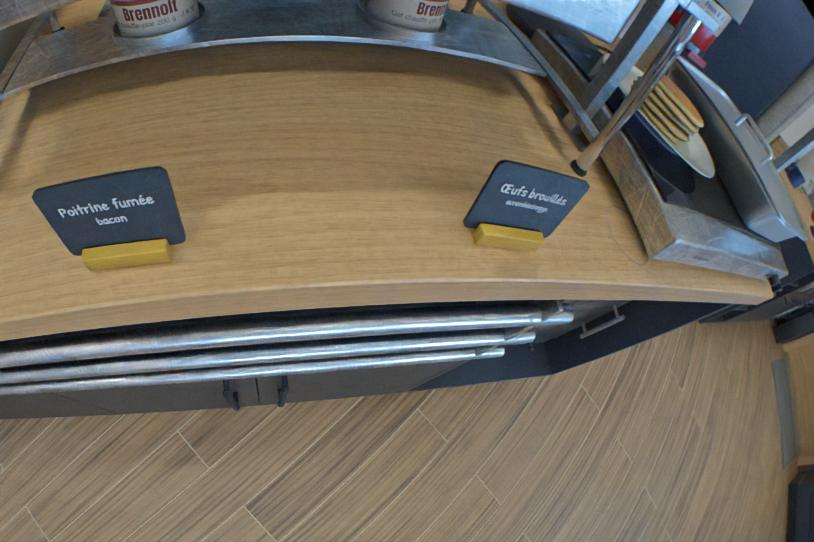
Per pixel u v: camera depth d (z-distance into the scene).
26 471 1.114
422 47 0.261
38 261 0.266
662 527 0.909
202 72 0.312
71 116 0.308
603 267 0.245
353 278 0.249
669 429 1.006
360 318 0.326
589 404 1.068
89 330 0.564
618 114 0.187
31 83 0.269
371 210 0.262
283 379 0.586
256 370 0.477
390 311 0.328
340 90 0.297
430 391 1.118
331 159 0.275
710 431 0.970
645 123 0.216
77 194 0.198
